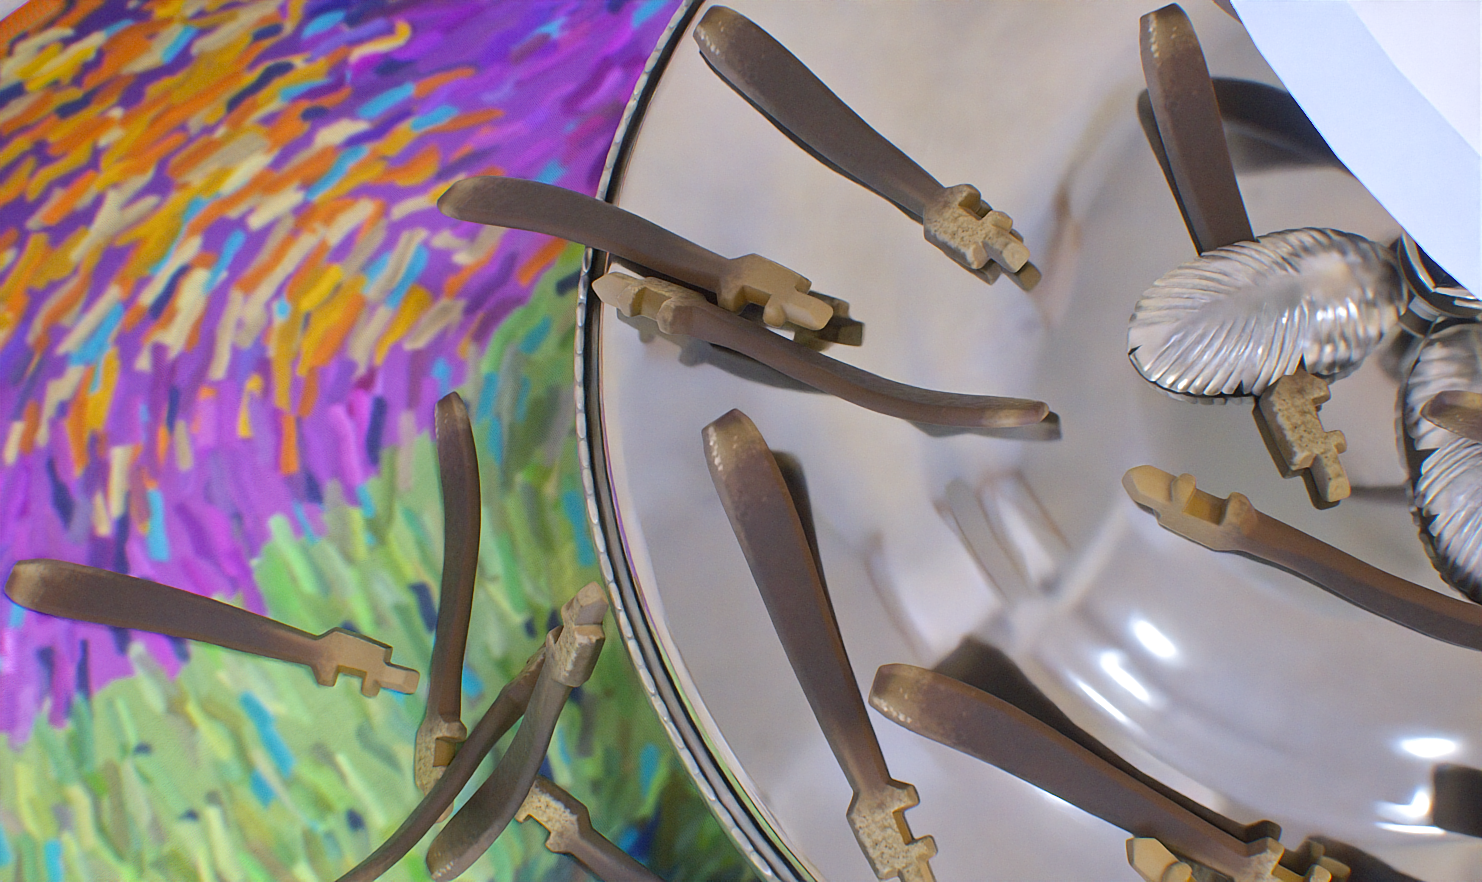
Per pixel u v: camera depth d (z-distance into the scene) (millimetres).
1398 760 340
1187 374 343
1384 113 167
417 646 433
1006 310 355
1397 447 345
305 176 463
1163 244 354
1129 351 348
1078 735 348
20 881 414
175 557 436
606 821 426
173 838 419
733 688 361
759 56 389
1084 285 353
